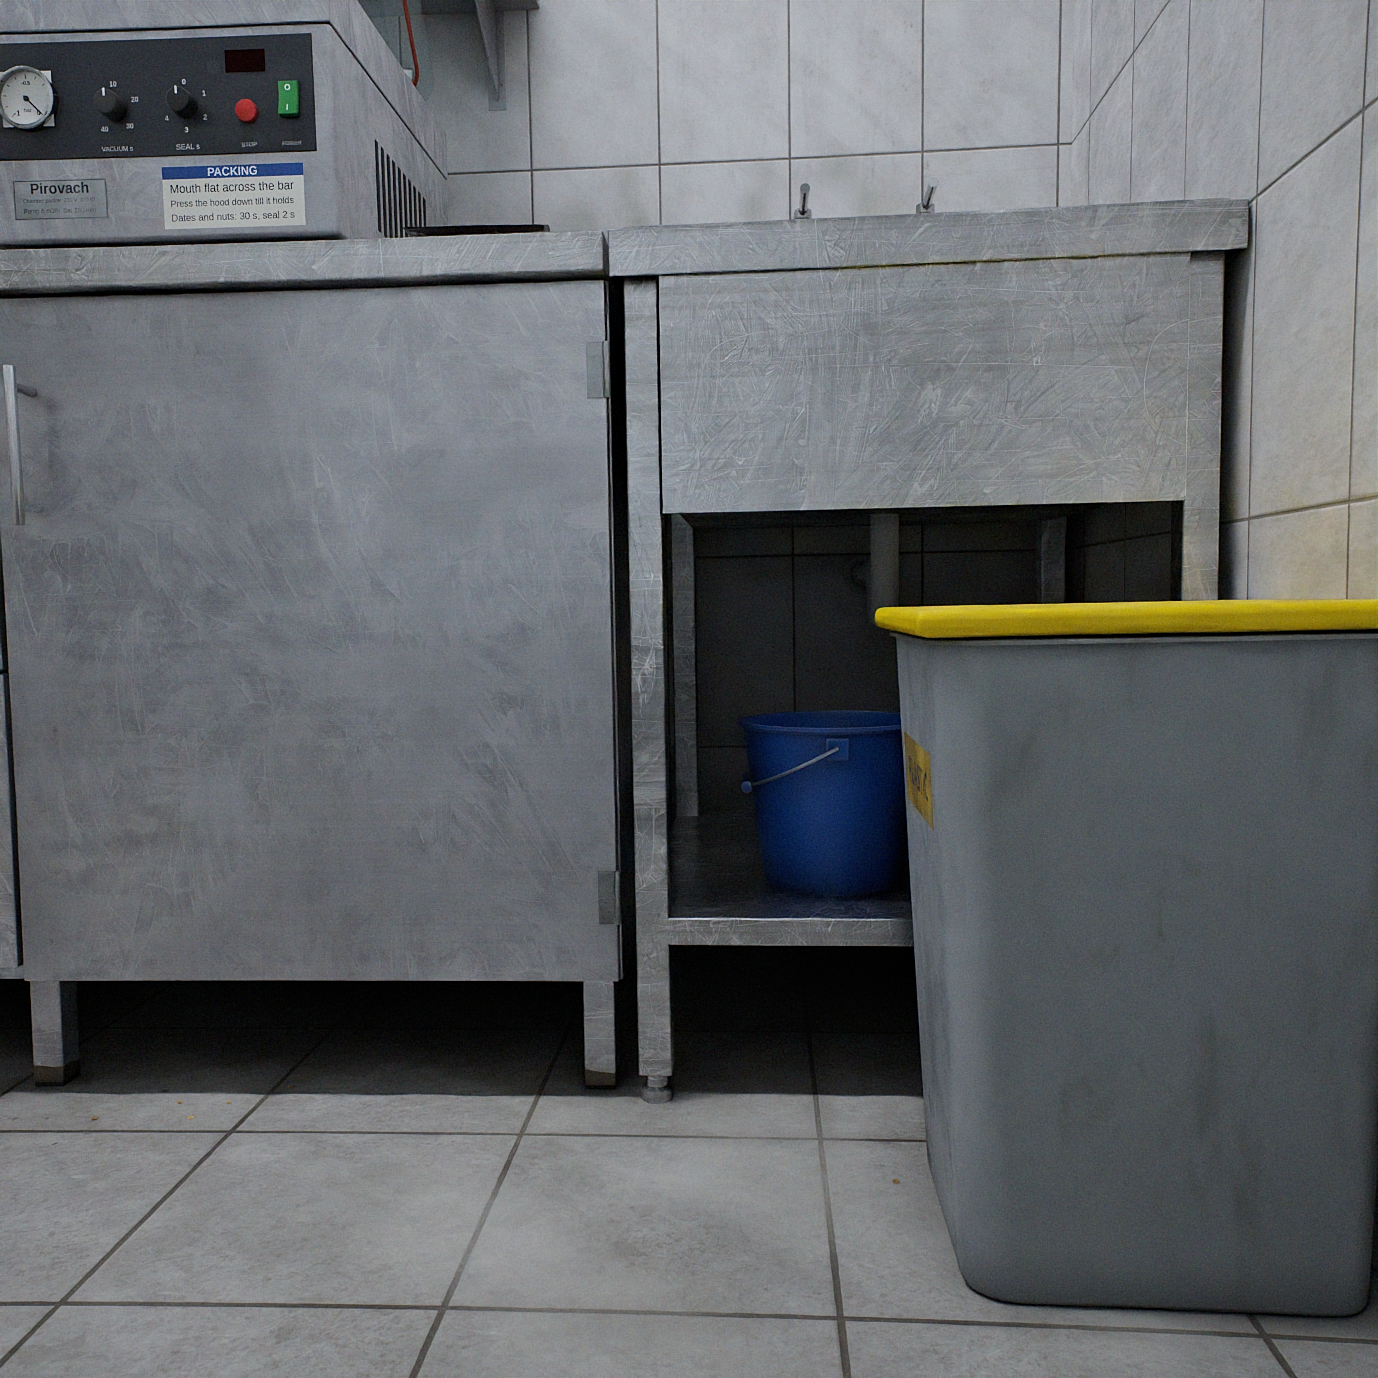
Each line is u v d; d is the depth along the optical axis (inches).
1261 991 34.87
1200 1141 35.48
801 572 75.51
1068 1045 35.45
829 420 48.16
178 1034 60.88
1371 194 37.67
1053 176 72.85
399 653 50.47
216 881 51.73
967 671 34.57
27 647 51.62
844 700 75.86
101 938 52.27
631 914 55.09
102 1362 34.76
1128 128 61.69
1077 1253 36.12
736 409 48.40
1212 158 50.47
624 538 54.18
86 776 51.82
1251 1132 35.34
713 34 73.71
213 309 50.06
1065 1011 35.34
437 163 65.86
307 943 51.62
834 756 52.24
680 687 74.08
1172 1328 35.42
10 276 49.73
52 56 50.52
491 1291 37.66
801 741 52.99
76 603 51.34
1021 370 47.50
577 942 50.76
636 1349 34.65
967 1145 36.57
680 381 48.48
